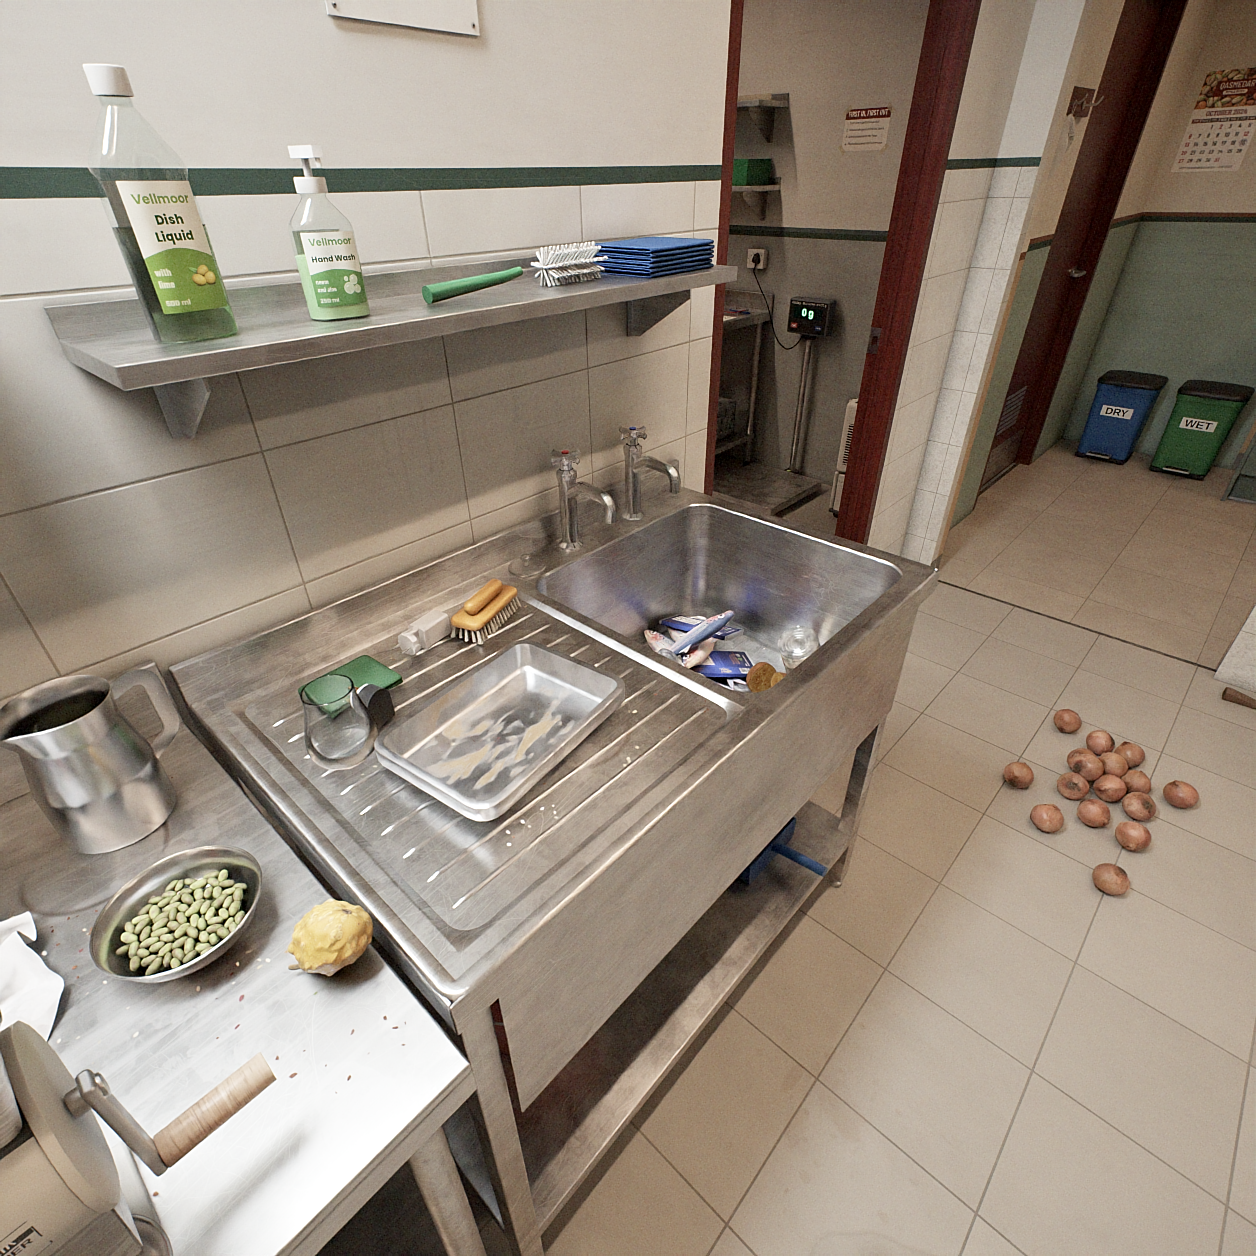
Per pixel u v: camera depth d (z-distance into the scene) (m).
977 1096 1.350
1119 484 3.870
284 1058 0.590
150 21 0.693
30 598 0.790
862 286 3.361
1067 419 4.425
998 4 1.877
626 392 1.373
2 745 0.678
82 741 0.710
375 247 0.922
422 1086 0.570
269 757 0.863
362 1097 0.564
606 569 1.366
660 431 1.496
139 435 0.807
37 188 0.677
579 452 1.257
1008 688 2.386
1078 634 2.654
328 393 0.946
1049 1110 1.331
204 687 0.954
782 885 1.510
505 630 1.107
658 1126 1.311
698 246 1.153
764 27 3.196
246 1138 0.543
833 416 3.736
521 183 1.043
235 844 0.777
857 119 3.090
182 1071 0.584
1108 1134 1.300
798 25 3.101
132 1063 0.590
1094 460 4.184
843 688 1.105
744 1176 1.247
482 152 0.983
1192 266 3.784
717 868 0.984
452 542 1.194
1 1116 0.338
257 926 0.692
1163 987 1.525
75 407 0.756
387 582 1.107
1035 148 2.156
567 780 0.833
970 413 2.587
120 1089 0.574
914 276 2.135
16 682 0.810
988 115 2.074
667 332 1.397
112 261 0.735
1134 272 3.950
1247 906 1.688
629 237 1.234
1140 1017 1.473
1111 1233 1.184
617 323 1.288
